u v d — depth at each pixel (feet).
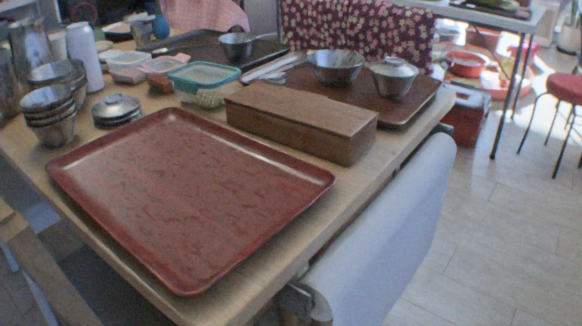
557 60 11.567
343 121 2.123
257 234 1.643
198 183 1.949
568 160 6.483
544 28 12.437
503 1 5.462
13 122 2.670
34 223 3.293
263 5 12.519
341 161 2.095
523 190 5.775
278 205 1.800
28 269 1.112
